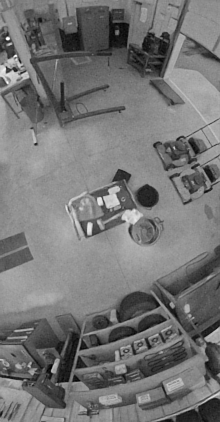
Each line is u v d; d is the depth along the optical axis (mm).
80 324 2157
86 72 2832
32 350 1374
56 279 2258
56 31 2481
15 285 2232
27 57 1356
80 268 2283
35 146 2543
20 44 1038
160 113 2644
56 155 2514
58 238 2340
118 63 2898
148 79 2801
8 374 1069
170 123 2613
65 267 2284
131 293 2106
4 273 2255
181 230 2354
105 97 2693
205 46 1142
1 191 2438
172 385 549
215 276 1440
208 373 625
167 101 2699
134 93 2717
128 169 2478
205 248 2313
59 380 1040
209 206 2405
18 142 2562
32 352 1346
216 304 1383
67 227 2361
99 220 1519
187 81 2849
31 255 2297
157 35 1790
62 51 3057
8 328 2105
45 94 2340
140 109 2651
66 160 2500
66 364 1434
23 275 2258
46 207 2400
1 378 964
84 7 1214
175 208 2399
